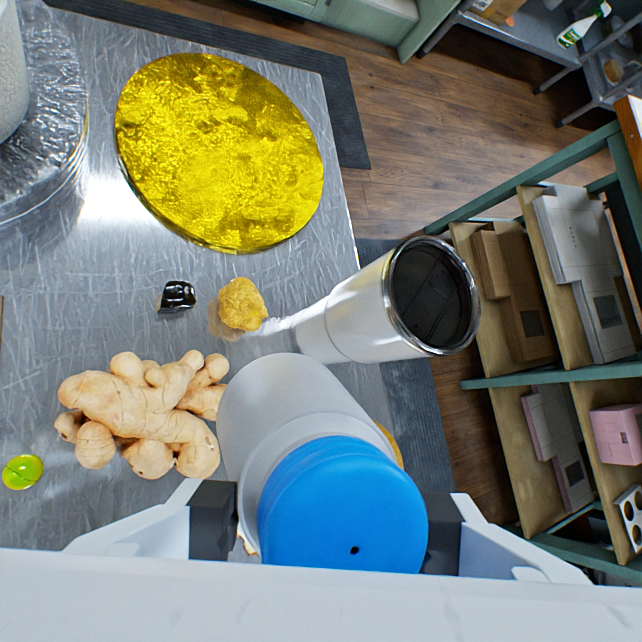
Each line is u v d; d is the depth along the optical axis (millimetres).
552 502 1739
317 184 540
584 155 1380
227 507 102
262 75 551
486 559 89
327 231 547
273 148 518
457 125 2277
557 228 1516
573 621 56
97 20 455
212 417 399
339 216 563
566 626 55
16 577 59
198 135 471
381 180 1893
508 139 2501
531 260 1942
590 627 55
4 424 340
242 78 519
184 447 370
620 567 1341
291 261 509
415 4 2025
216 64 504
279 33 1786
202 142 471
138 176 427
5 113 297
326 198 558
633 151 1178
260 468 107
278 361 173
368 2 1861
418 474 1626
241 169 489
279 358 178
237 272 471
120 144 425
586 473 1837
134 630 51
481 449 1826
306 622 54
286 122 538
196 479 112
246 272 476
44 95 339
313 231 536
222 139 485
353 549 122
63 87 348
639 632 54
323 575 63
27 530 332
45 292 374
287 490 86
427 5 1966
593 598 60
